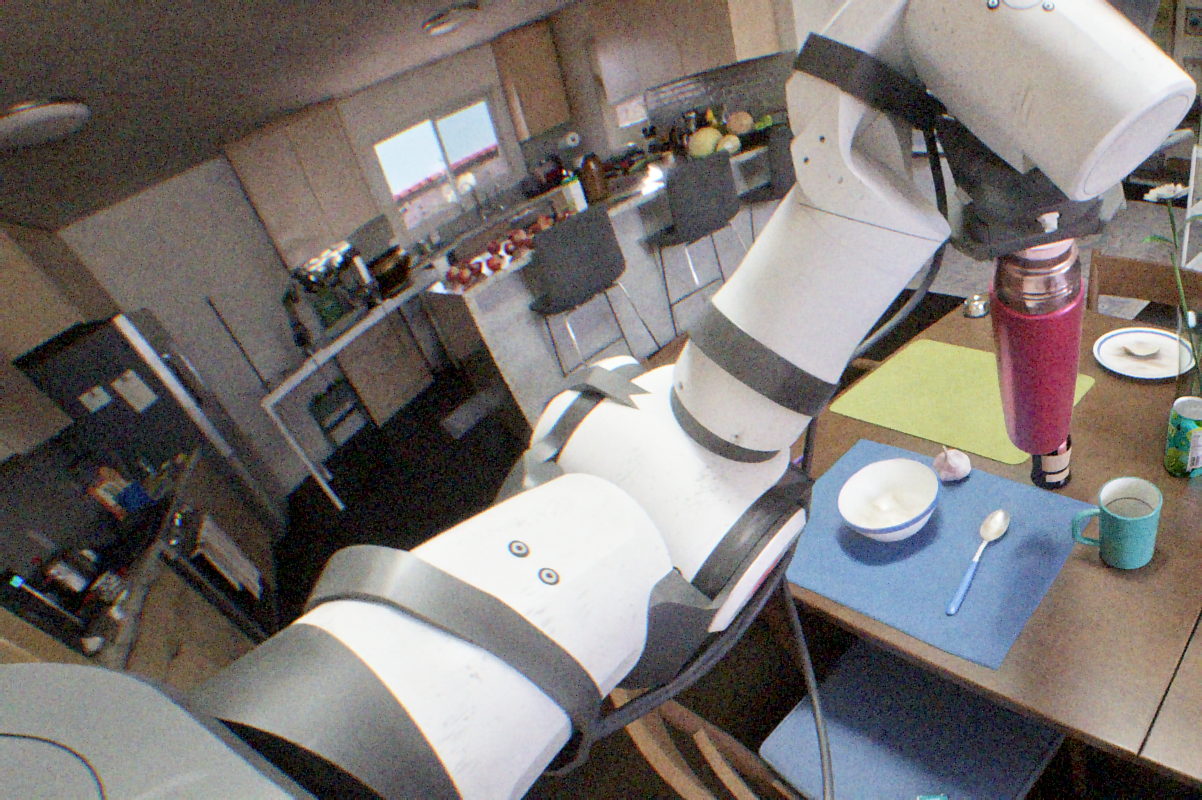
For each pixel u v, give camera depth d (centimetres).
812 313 21.3
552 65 278.6
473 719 11.0
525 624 13.6
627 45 230.5
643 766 131.8
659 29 218.4
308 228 161.5
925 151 304.6
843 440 99.5
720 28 212.3
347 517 197.0
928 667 71.8
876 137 21.0
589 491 19.4
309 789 6.1
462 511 197.4
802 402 23.9
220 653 78.4
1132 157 20.5
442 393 283.1
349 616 8.5
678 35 219.7
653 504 22.1
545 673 14.0
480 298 176.6
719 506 23.7
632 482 21.6
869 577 79.1
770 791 92.8
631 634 19.6
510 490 18.0
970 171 23.7
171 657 53.7
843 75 16.3
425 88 203.7
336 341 167.4
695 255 282.1
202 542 81.5
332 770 6.4
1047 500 89.6
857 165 19.1
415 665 9.6
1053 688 69.0
